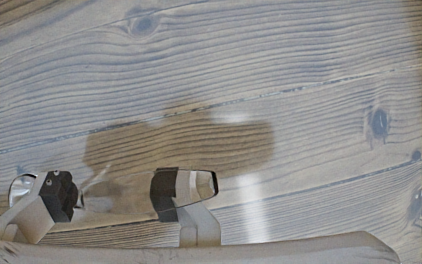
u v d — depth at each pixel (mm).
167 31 218
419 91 218
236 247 99
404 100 220
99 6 216
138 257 97
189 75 221
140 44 219
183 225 134
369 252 91
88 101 225
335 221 233
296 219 234
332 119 223
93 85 224
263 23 215
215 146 227
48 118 228
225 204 233
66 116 227
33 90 225
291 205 232
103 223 238
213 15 215
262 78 220
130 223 237
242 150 227
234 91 222
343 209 232
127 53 220
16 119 228
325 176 229
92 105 226
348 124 223
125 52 220
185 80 222
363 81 219
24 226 125
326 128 224
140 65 221
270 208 233
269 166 229
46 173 143
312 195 231
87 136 229
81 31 219
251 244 100
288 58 218
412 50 214
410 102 220
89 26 218
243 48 218
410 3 209
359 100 221
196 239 111
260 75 220
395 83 218
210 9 215
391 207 231
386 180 228
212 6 215
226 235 236
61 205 135
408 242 235
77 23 218
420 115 221
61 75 223
